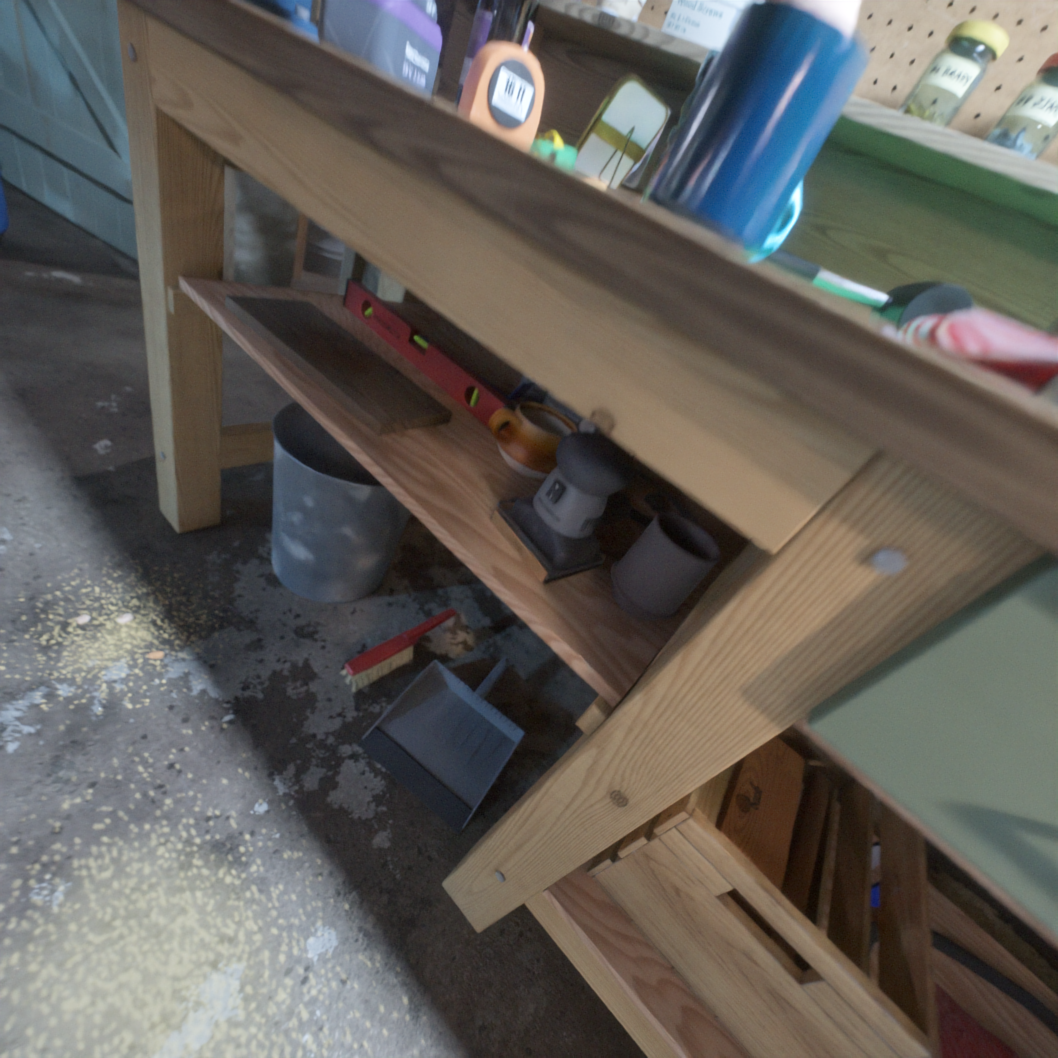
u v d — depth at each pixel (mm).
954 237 591
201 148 656
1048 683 229
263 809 734
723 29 600
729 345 251
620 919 589
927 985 450
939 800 273
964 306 467
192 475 973
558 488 499
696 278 251
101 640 822
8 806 628
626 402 335
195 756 750
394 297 1078
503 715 967
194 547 1032
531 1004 686
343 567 984
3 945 544
